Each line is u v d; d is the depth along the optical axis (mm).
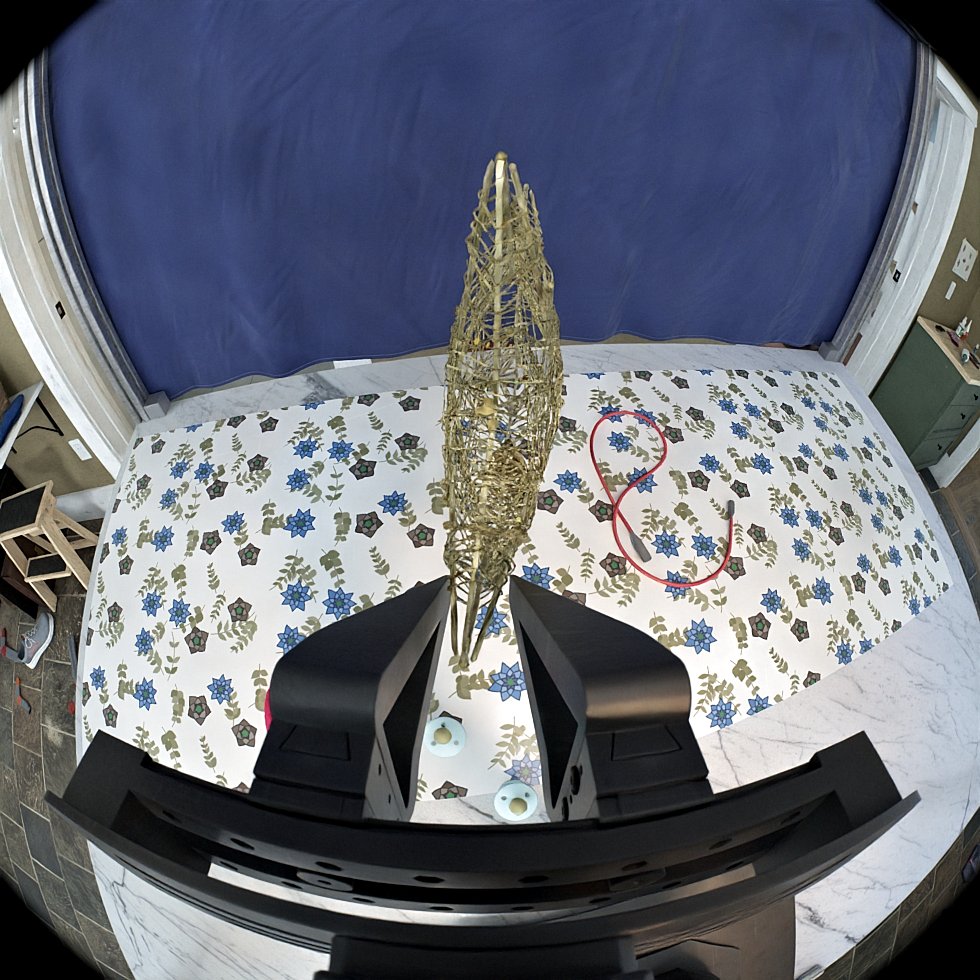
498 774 389
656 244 651
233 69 283
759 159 490
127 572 490
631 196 556
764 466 630
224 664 436
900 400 1481
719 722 412
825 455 652
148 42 176
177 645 441
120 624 444
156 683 407
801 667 440
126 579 484
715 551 542
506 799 367
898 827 257
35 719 860
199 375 688
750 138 455
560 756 91
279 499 574
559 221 591
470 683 447
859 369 1632
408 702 102
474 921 286
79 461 1192
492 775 388
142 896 215
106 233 397
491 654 466
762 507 584
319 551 532
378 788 62
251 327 637
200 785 51
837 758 50
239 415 671
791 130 426
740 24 267
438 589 123
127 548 512
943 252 909
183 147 359
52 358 823
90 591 466
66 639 1113
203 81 283
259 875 54
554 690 106
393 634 87
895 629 453
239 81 304
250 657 446
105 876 209
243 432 645
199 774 351
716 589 510
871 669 425
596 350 778
